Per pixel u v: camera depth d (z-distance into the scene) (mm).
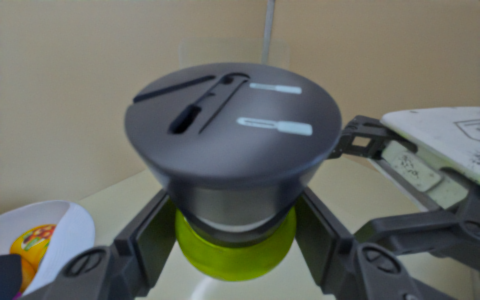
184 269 339
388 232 75
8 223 326
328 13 483
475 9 321
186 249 70
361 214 453
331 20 485
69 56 314
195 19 437
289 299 307
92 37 322
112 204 454
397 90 454
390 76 451
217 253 68
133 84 412
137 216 61
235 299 304
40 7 266
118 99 405
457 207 88
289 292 315
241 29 554
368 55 463
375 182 551
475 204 80
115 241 51
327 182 544
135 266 54
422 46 388
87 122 385
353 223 431
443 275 345
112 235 388
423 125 110
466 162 85
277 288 319
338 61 521
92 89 361
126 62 380
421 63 401
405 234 77
